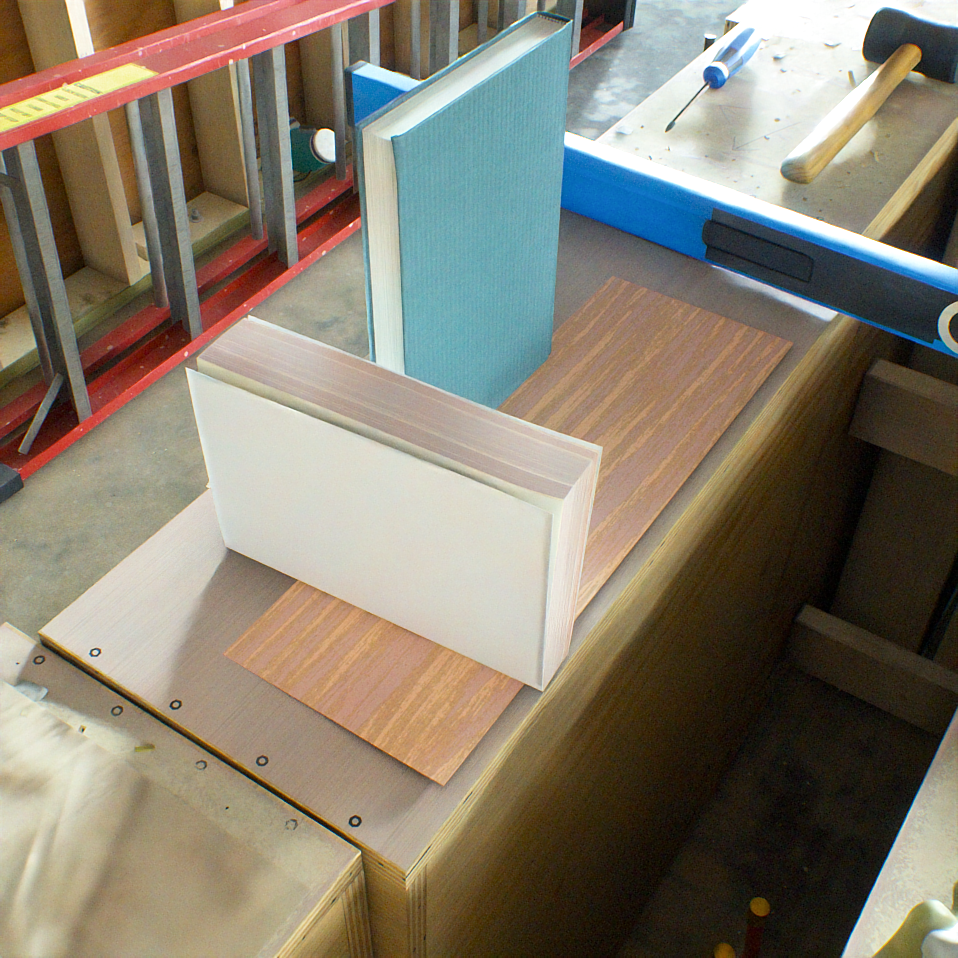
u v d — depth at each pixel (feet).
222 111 8.842
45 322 7.289
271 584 2.526
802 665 5.502
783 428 3.264
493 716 2.294
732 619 3.863
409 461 2.084
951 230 4.422
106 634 2.423
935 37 4.082
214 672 2.365
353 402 2.168
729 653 4.103
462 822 2.240
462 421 2.134
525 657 2.275
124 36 8.237
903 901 2.042
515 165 2.523
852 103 3.873
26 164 6.430
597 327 3.166
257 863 2.081
